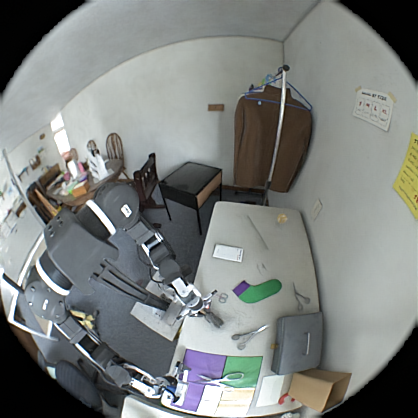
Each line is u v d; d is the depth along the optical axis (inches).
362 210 11.97
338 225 17.61
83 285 6.67
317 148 25.64
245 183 41.21
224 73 45.45
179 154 79.82
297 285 19.46
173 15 12.78
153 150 80.51
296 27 12.25
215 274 22.70
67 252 5.61
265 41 29.04
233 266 23.75
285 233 28.56
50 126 69.67
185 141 73.53
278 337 12.44
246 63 39.94
